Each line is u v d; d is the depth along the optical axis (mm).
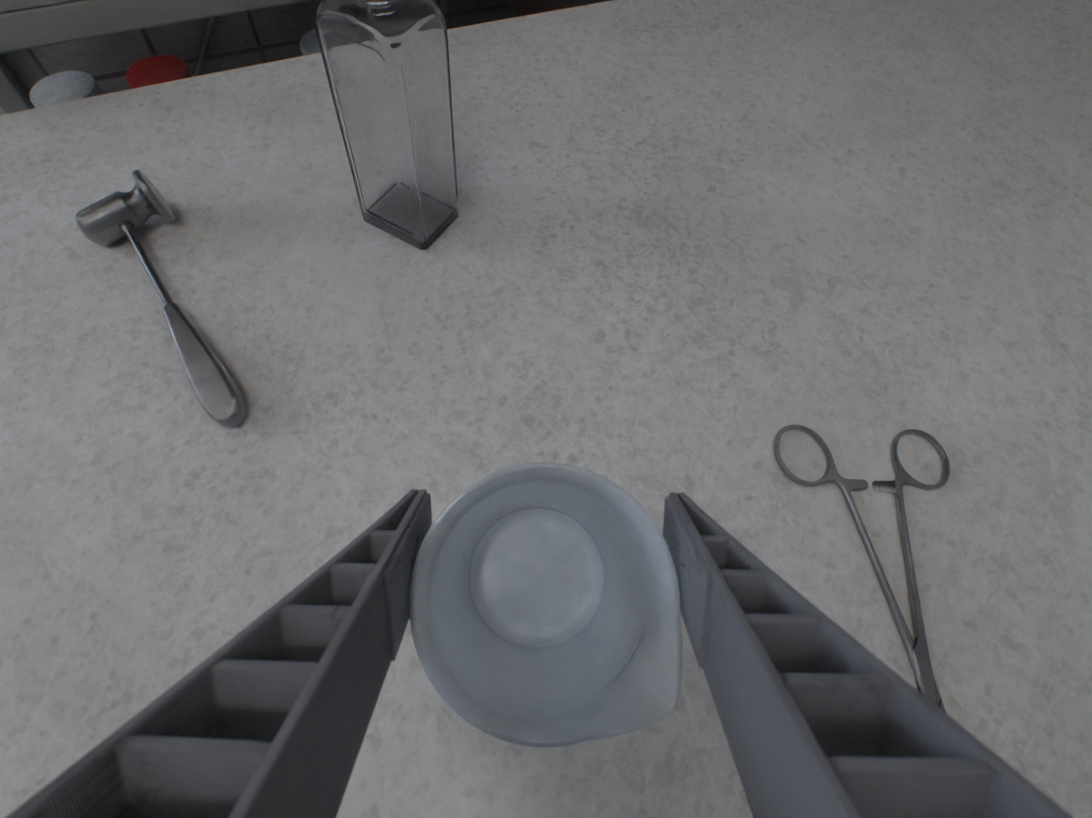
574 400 323
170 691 76
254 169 400
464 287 358
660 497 297
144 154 402
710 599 108
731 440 316
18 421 298
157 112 425
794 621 92
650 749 241
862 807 66
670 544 138
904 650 266
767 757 79
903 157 448
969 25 559
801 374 340
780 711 75
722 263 380
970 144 462
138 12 443
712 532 127
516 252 375
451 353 333
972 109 487
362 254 367
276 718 83
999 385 344
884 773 64
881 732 80
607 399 324
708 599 108
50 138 405
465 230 382
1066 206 431
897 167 441
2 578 259
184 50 857
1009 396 341
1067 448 325
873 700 79
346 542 277
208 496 284
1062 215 425
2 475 283
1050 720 254
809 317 362
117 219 345
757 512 296
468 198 397
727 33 523
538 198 401
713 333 351
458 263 367
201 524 277
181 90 439
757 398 330
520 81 468
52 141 404
